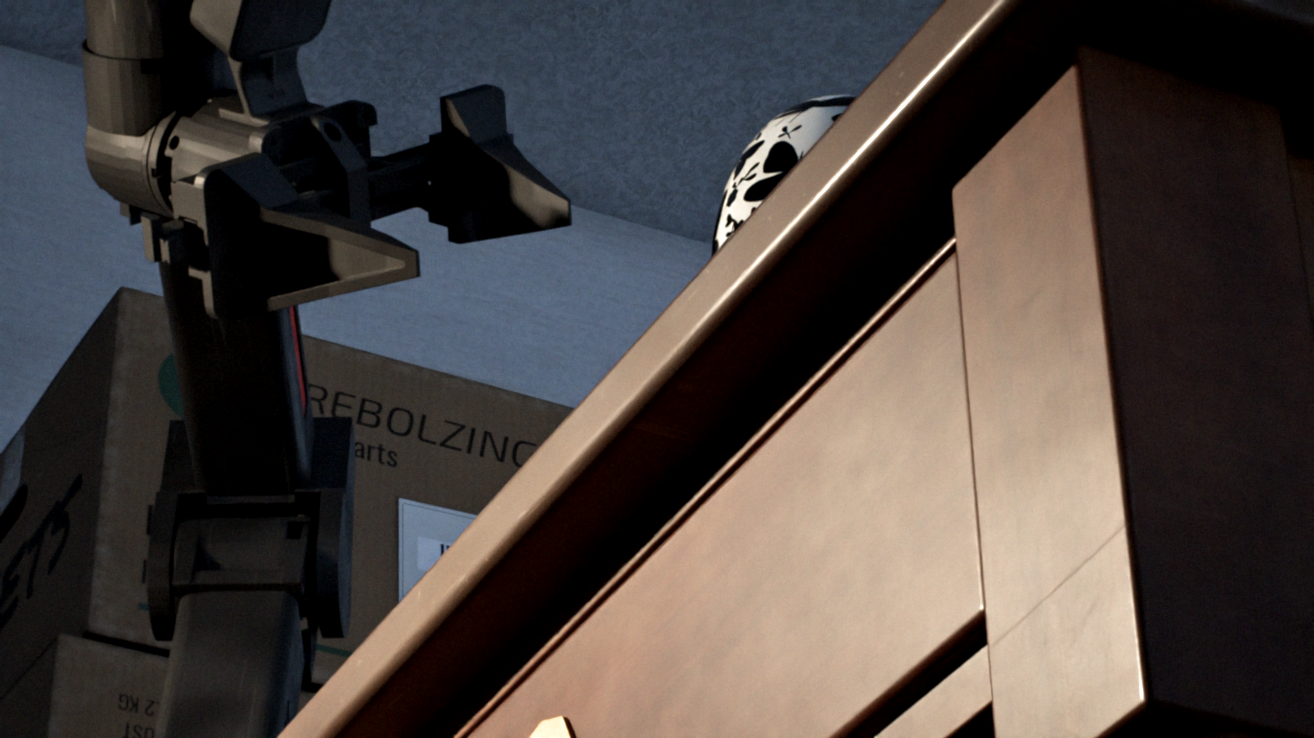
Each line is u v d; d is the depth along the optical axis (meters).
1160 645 0.574
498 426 2.622
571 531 0.804
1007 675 0.611
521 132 3.358
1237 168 0.653
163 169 1.324
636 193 3.443
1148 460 0.597
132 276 3.159
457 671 0.861
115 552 2.397
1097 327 0.615
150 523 2.424
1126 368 0.608
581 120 3.343
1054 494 0.613
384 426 2.570
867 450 0.695
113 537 2.403
